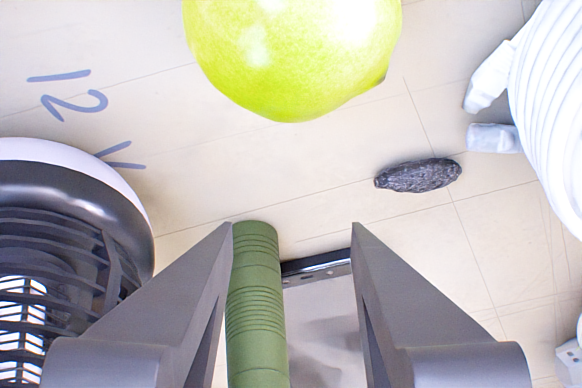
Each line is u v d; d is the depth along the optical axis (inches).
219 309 9.28
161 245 19.45
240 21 12.81
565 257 20.70
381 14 13.04
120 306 8.17
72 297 17.15
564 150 14.99
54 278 15.04
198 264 8.86
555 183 15.31
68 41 15.69
